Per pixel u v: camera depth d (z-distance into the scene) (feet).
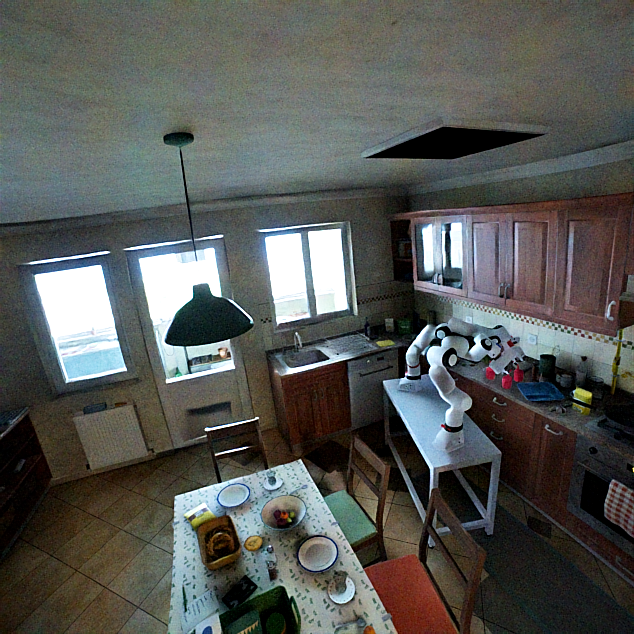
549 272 6.948
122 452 10.265
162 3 1.415
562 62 2.392
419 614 4.542
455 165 7.442
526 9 1.731
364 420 11.692
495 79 2.583
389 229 12.783
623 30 2.117
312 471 10.000
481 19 1.762
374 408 11.746
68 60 1.756
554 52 2.227
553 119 3.897
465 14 1.704
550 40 2.067
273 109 2.934
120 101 2.303
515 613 5.643
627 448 5.372
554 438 6.604
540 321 8.454
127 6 1.417
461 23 1.780
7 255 8.541
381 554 6.286
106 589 6.779
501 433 8.022
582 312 6.425
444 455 6.660
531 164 7.562
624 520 5.364
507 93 2.917
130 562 7.302
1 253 8.485
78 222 8.933
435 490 5.099
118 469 10.638
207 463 10.742
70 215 8.296
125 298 9.904
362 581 4.242
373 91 2.710
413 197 12.585
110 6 1.413
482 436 7.061
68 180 4.482
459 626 4.462
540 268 7.144
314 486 6.159
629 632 5.433
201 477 10.074
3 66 1.791
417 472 9.412
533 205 6.901
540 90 2.900
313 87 2.524
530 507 7.626
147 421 10.835
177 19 1.521
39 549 7.925
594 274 6.058
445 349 6.369
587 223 6.016
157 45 1.702
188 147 3.820
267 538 5.075
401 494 8.670
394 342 11.818
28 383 9.296
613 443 5.514
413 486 8.879
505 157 6.593
